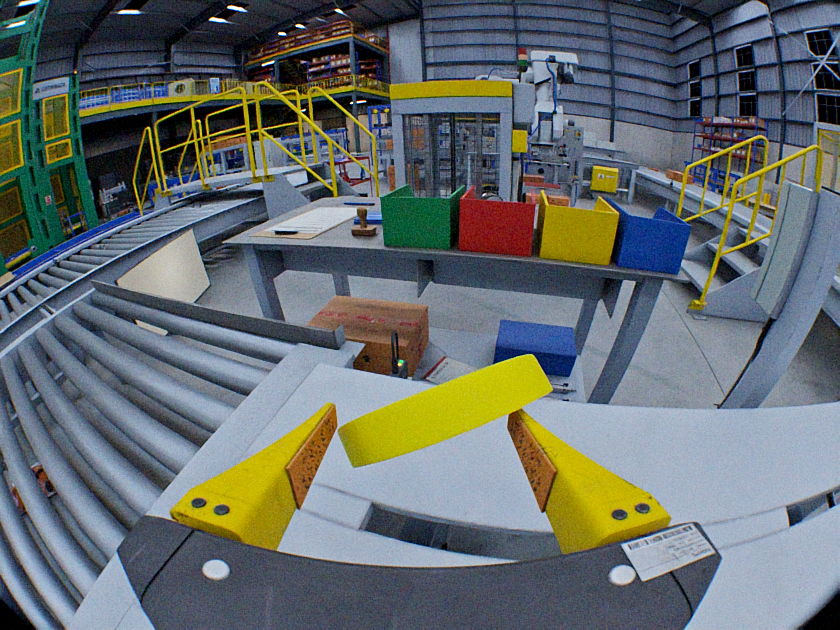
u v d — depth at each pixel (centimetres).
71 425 46.1
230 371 71.3
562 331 122.2
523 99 182.4
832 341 119.6
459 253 68.8
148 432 50.6
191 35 1102.8
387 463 32.4
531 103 182.4
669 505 22.3
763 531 13.2
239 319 84.1
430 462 32.4
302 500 9.5
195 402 60.6
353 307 130.2
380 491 29.1
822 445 17.6
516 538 76.7
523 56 172.5
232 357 163.5
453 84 185.5
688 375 131.6
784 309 29.3
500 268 80.6
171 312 97.2
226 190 397.9
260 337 83.9
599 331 174.2
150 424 53.1
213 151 656.9
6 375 53.9
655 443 30.3
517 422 13.4
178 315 95.2
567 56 338.1
